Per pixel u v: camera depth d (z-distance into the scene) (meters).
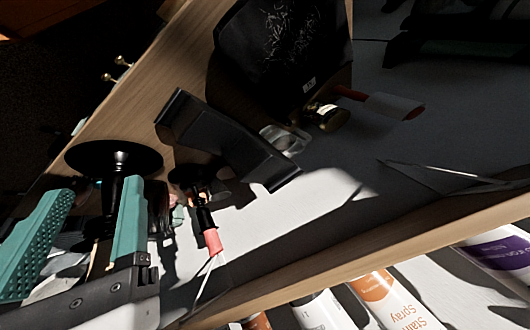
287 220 0.421
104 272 0.174
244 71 0.242
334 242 0.346
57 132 0.822
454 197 0.248
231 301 0.277
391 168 0.347
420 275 0.264
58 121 0.800
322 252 0.318
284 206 0.442
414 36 0.366
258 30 0.204
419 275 0.265
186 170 0.434
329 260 0.235
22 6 0.409
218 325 0.237
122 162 0.309
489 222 0.147
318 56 0.266
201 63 0.249
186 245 0.581
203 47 0.233
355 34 0.570
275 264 0.391
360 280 0.223
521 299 0.211
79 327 0.064
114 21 0.606
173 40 0.213
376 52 0.491
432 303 0.246
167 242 0.645
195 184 0.434
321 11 0.213
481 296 0.227
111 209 0.235
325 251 0.314
